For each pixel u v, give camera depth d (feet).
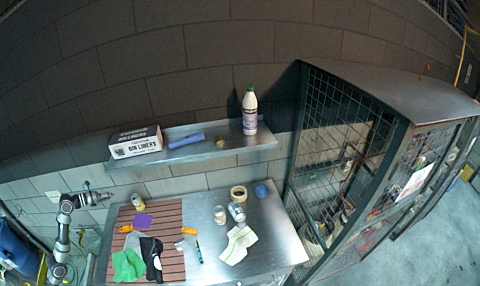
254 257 2.812
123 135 2.486
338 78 2.032
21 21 1.020
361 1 2.224
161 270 2.551
